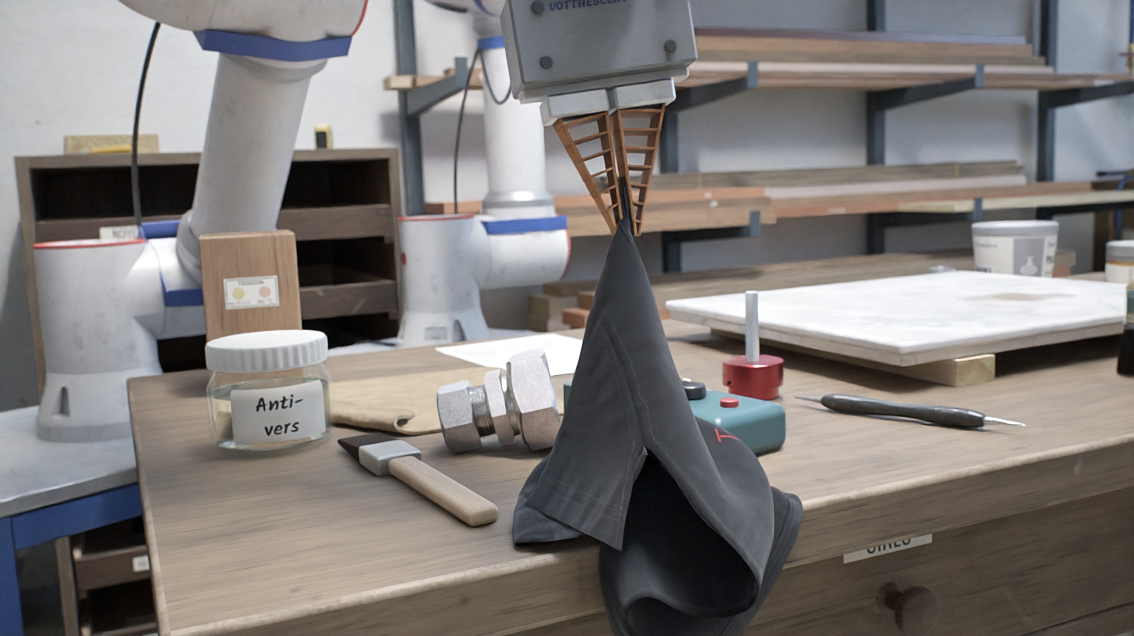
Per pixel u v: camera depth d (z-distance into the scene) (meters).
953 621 0.650
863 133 3.058
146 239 1.148
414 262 1.491
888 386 0.813
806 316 0.930
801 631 0.598
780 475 0.587
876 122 2.992
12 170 2.129
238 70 0.964
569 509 0.490
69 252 1.072
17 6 2.102
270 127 1.012
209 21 0.883
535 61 0.496
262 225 1.113
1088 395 0.754
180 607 0.434
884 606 0.619
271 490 0.598
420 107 2.293
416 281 1.494
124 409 1.098
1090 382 0.798
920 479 0.571
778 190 2.716
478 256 1.510
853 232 3.082
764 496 0.511
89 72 2.171
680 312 1.058
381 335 2.057
